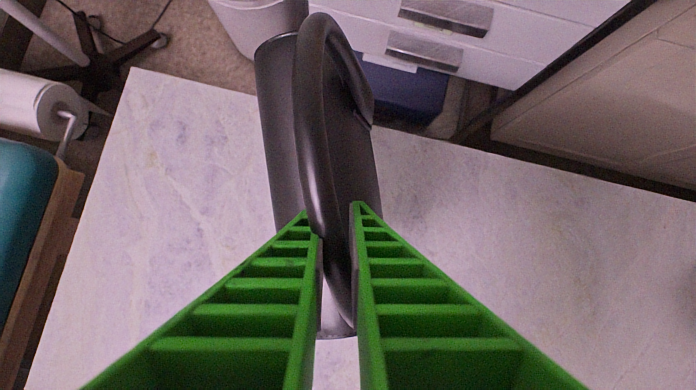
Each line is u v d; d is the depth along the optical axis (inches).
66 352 16.80
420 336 2.85
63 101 24.51
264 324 2.78
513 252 18.80
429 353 2.41
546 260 18.85
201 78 47.50
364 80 7.54
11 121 22.94
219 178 18.34
